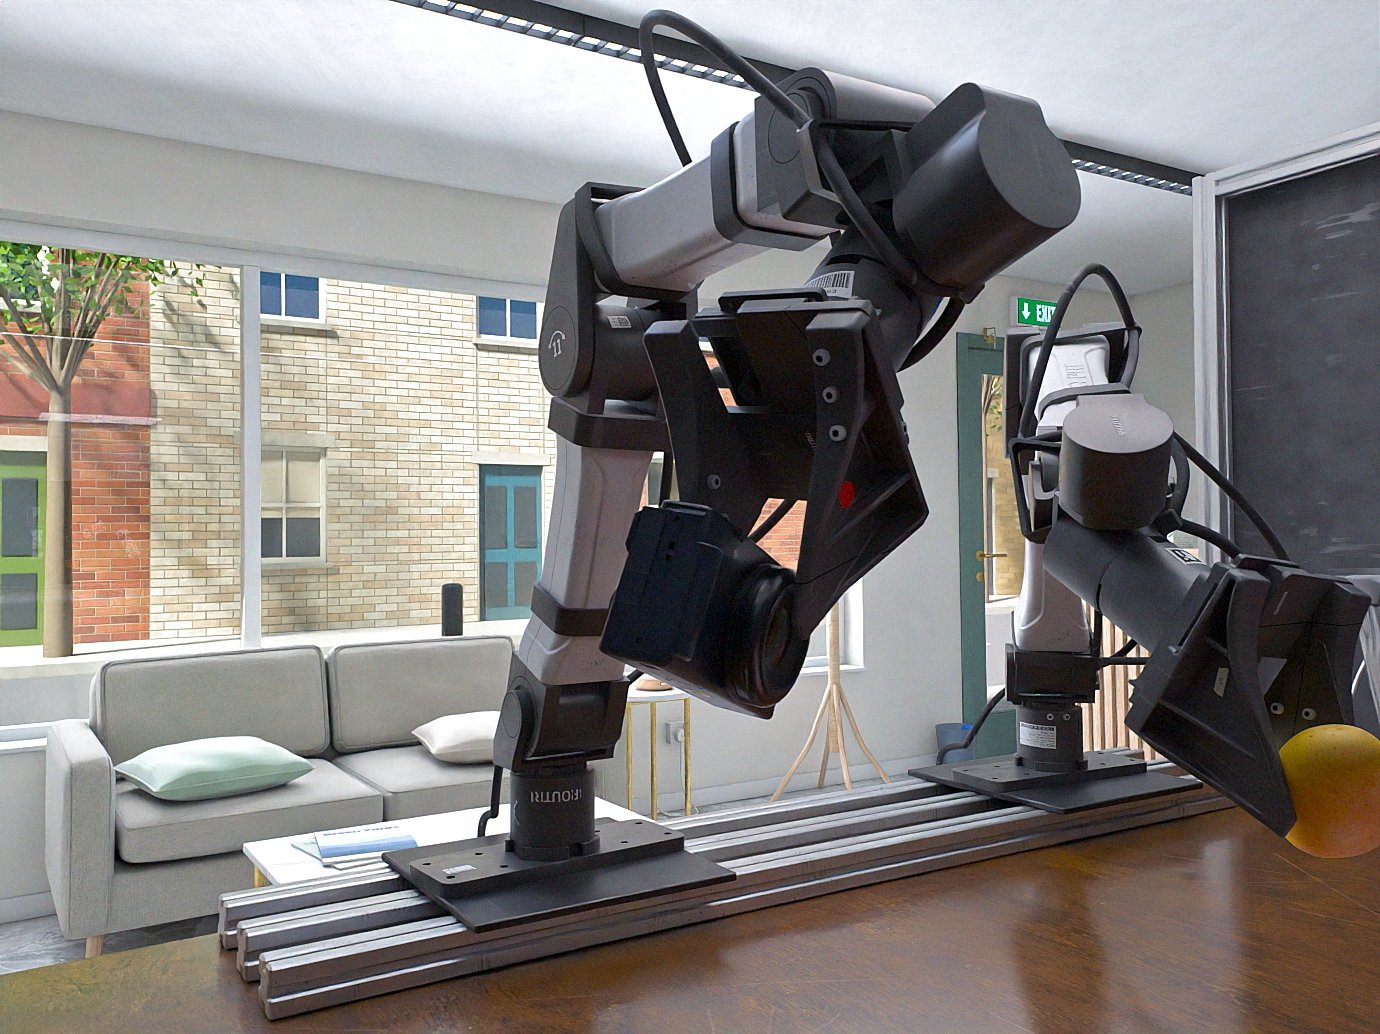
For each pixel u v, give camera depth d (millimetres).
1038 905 850
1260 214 1395
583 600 779
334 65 3188
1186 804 1111
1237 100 3529
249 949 719
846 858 886
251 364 4002
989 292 5798
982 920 818
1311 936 787
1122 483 619
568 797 819
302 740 3646
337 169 4052
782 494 519
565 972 727
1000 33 3027
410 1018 662
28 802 3505
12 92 3386
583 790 828
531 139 3779
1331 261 1318
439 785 3326
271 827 3058
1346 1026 646
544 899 758
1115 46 3121
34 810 3513
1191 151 3989
